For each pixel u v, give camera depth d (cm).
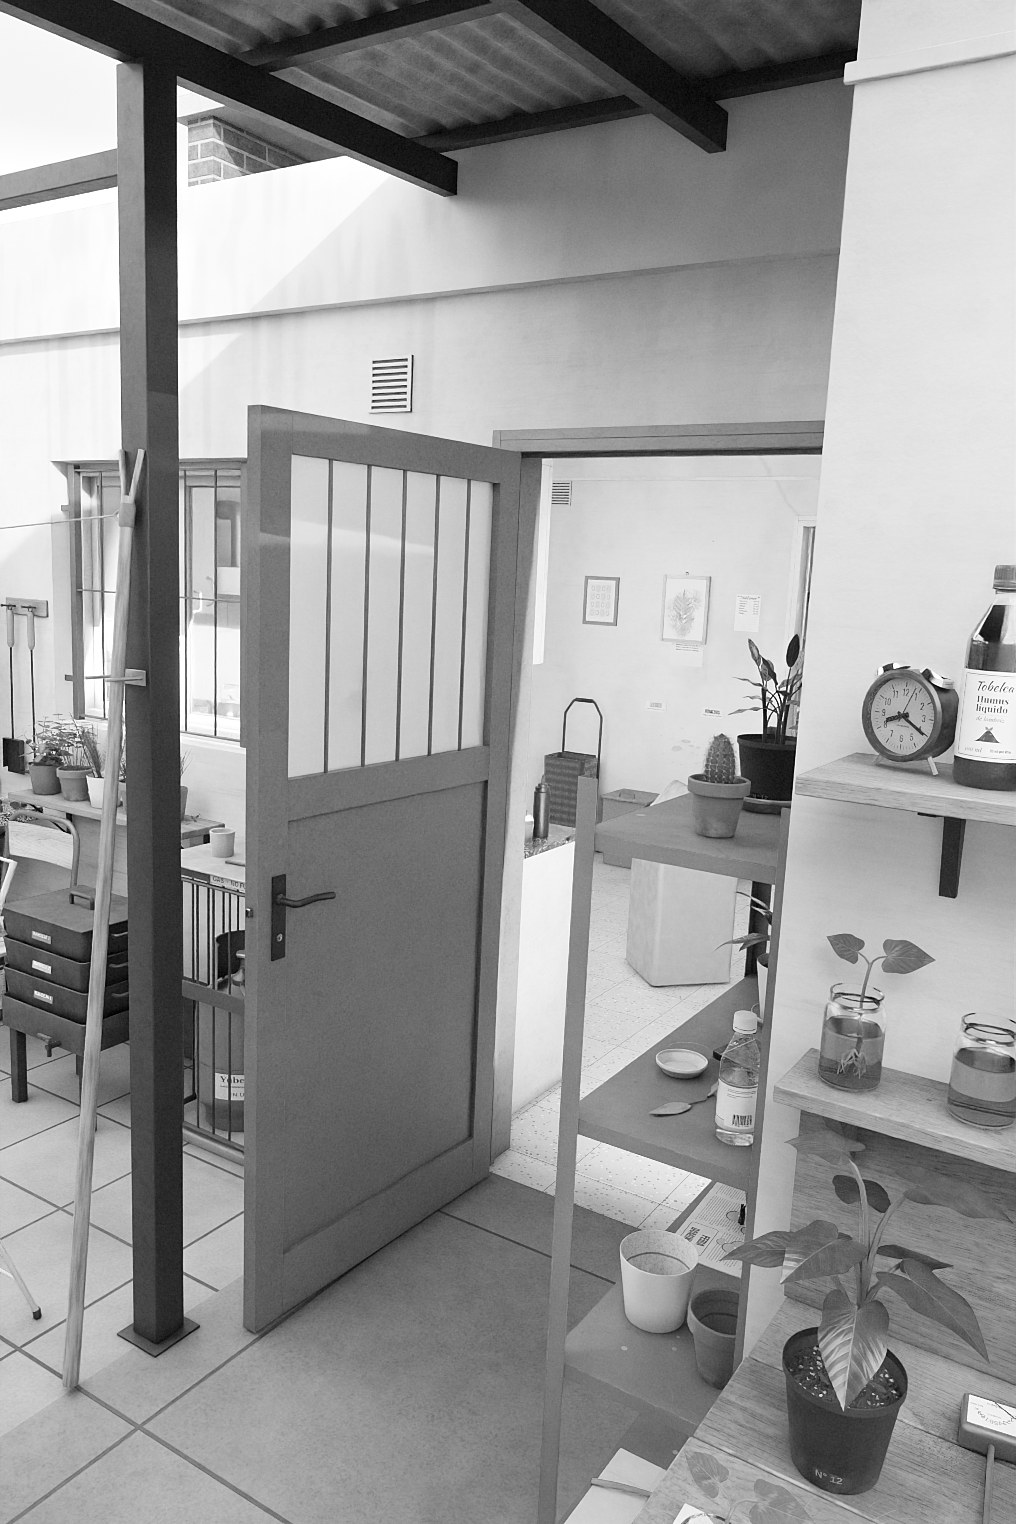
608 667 715.1
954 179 118.9
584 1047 426.2
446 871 297.5
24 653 424.5
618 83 218.4
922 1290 102.9
